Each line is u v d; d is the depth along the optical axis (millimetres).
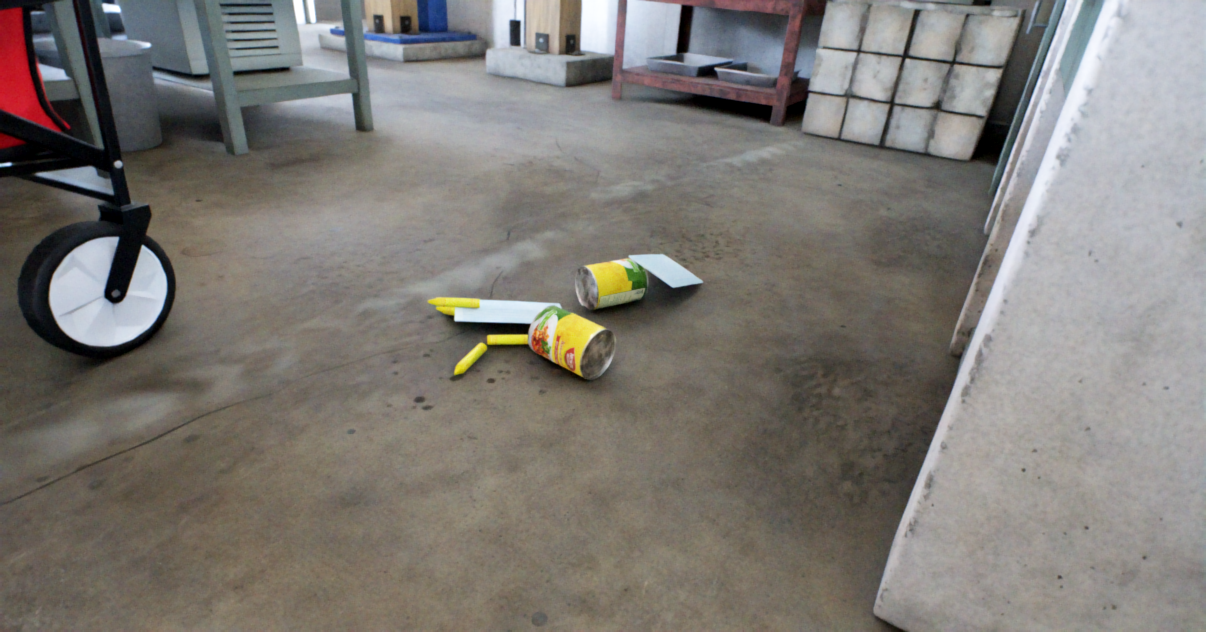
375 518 676
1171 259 391
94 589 580
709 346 1040
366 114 2106
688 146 2254
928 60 2276
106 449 738
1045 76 1447
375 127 2182
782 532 698
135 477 703
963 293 1297
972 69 2207
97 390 831
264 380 875
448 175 1758
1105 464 454
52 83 1403
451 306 1046
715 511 718
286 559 623
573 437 814
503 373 930
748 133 2517
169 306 945
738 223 1576
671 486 749
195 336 960
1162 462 436
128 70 1669
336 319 1033
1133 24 359
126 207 860
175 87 2532
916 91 2320
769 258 1390
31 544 618
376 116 2329
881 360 1038
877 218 1687
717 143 2327
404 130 2173
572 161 1974
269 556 624
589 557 650
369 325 1023
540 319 933
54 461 716
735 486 756
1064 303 429
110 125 822
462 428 815
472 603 594
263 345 951
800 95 2789
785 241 1488
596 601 605
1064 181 403
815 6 2589
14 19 738
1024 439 476
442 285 1166
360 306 1076
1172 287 396
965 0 2752
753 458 803
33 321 803
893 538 701
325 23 5081
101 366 878
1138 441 438
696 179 1893
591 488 737
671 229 1506
